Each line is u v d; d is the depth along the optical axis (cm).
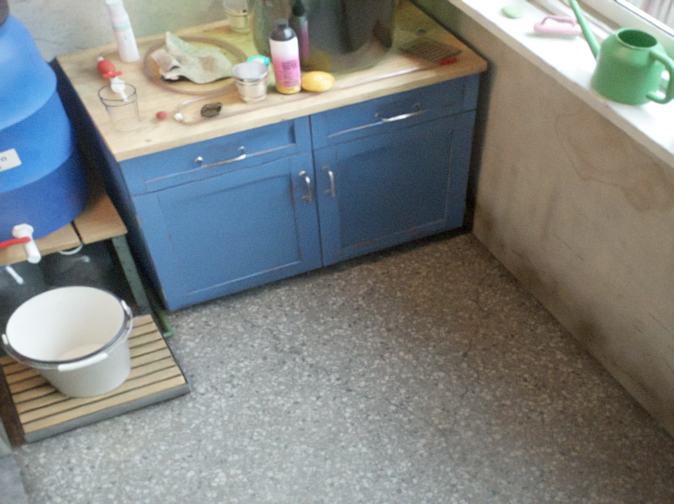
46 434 215.2
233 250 231.2
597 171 195.5
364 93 202.9
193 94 203.7
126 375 222.6
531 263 241.9
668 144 154.3
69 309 221.5
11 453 215.0
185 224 216.6
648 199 183.3
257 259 237.9
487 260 259.5
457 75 210.1
